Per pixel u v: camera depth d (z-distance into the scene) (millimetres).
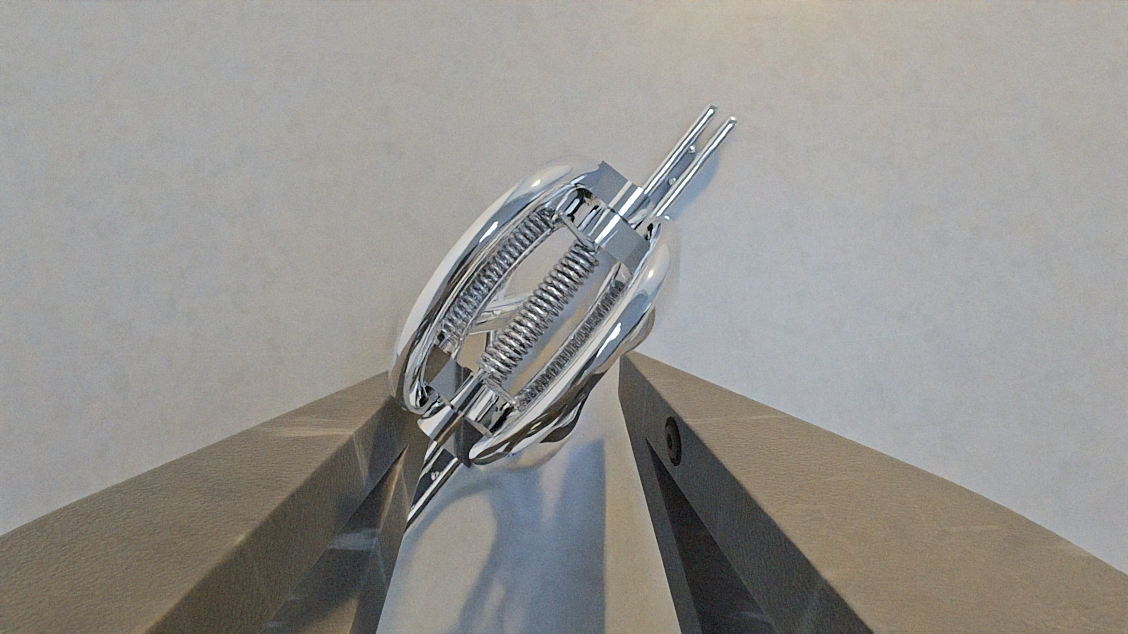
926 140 119
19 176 116
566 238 116
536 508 111
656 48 120
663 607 109
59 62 118
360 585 74
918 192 118
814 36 120
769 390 113
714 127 118
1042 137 119
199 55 118
